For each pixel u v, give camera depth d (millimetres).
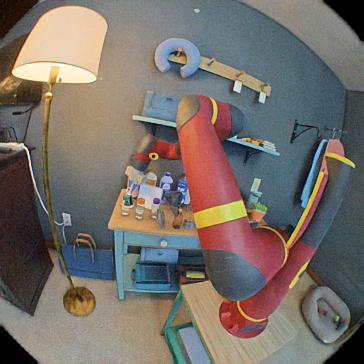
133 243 749
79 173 962
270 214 1408
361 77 608
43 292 705
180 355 539
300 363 352
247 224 278
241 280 234
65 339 470
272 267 262
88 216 1086
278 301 328
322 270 1255
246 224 275
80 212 1063
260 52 847
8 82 503
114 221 692
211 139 312
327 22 340
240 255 246
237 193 291
